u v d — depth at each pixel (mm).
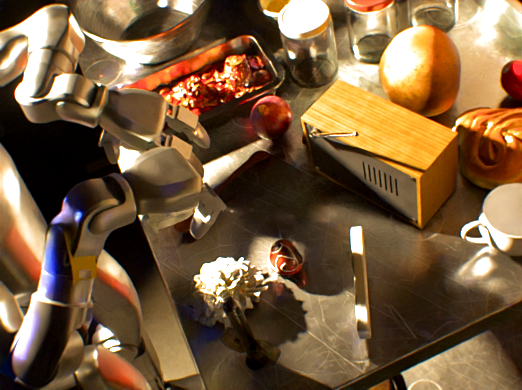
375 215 1086
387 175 1015
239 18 1410
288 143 1200
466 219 1053
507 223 1031
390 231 1065
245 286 1008
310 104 1242
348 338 978
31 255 1066
